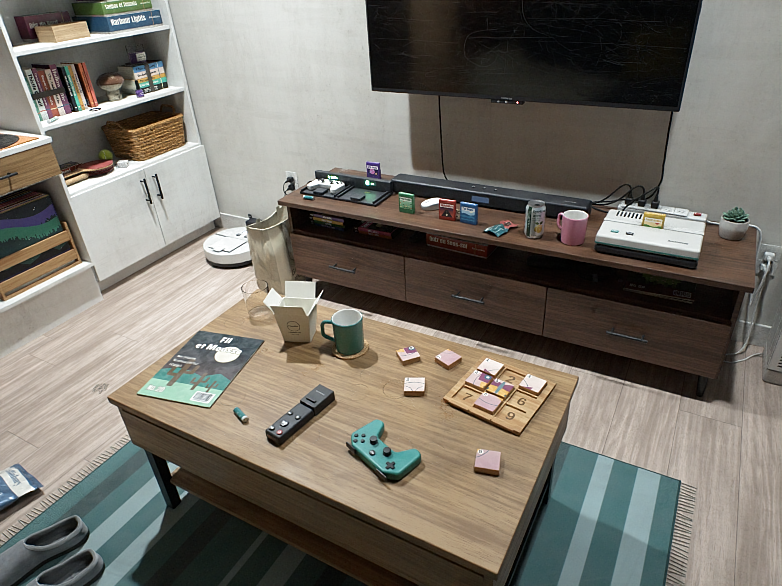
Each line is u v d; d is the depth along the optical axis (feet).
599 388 6.449
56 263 7.960
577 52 5.975
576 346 7.126
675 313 5.833
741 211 5.939
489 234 6.501
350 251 7.609
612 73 5.909
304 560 4.810
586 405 6.229
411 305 8.138
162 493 5.269
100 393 6.843
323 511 3.832
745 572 4.534
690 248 5.518
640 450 5.651
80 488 5.601
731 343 7.009
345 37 7.685
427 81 6.951
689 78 5.969
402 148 8.089
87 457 5.974
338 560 4.420
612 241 5.842
